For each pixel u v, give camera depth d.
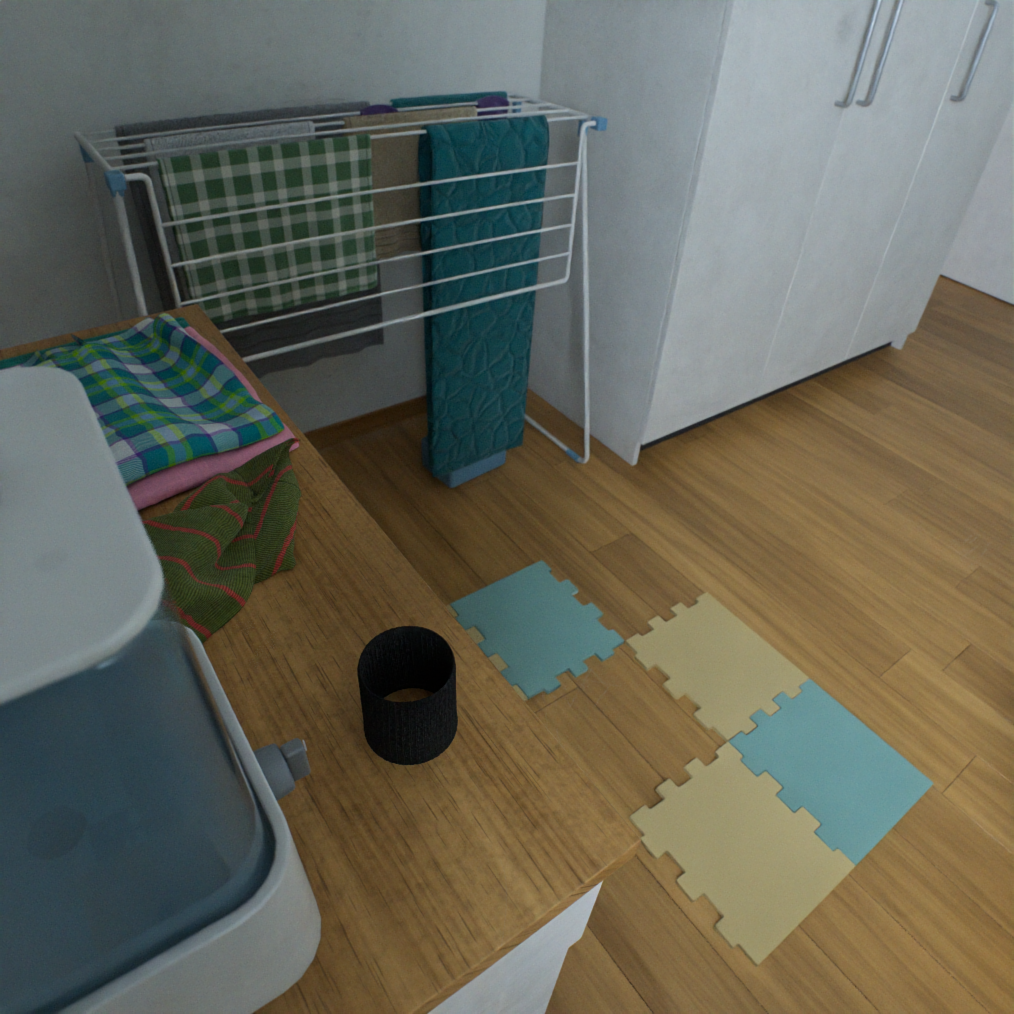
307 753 0.415
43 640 0.155
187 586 0.466
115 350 0.722
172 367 0.711
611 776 1.270
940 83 1.810
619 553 1.725
